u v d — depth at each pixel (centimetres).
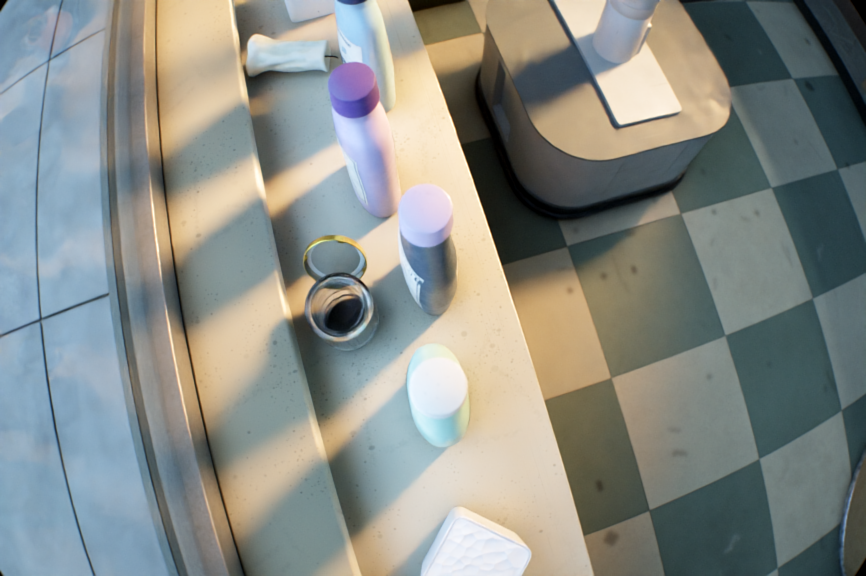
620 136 103.7
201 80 72.1
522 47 108.8
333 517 58.9
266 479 60.0
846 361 121.1
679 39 109.3
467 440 66.5
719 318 125.3
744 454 117.4
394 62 78.6
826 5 127.7
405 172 74.5
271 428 61.3
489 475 65.5
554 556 62.9
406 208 48.2
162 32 74.7
